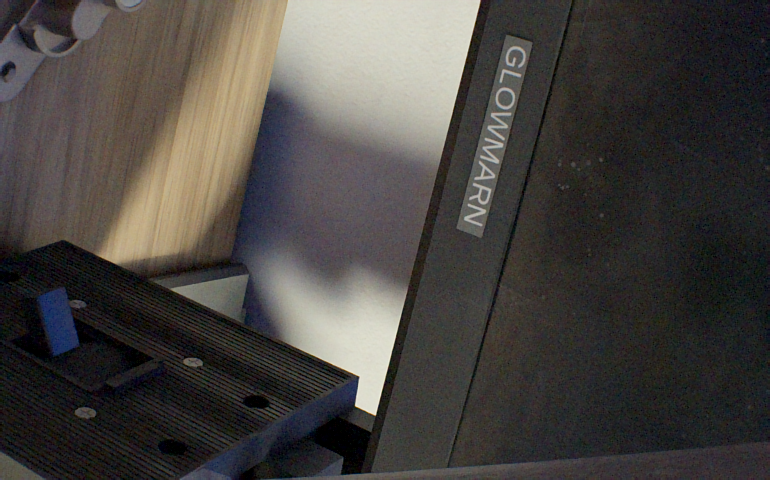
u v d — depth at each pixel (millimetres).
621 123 243
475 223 259
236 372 372
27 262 417
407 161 526
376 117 532
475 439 266
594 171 247
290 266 560
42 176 440
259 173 564
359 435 375
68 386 349
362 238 540
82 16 400
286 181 557
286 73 552
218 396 358
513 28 251
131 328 386
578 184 249
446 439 268
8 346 361
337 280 549
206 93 502
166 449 334
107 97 455
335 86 540
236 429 343
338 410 377
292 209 557
